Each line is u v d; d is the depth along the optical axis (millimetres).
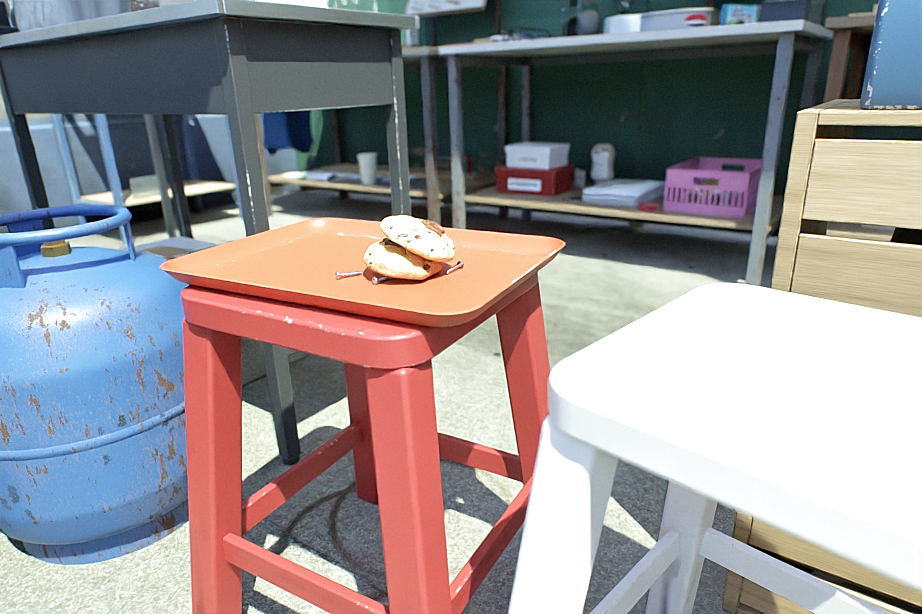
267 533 929
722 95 2349
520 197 2416
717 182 2230
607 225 2791
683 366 412
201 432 637
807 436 329
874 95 545
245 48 878
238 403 653
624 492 994
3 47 1270
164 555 891
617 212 2106
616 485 1012
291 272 641
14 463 774
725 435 332
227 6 815
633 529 912
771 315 494
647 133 2557
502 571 842
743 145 2357
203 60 900
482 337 1614
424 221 602
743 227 1881
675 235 2578
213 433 634
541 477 421
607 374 405
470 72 2967
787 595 619
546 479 418
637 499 977
